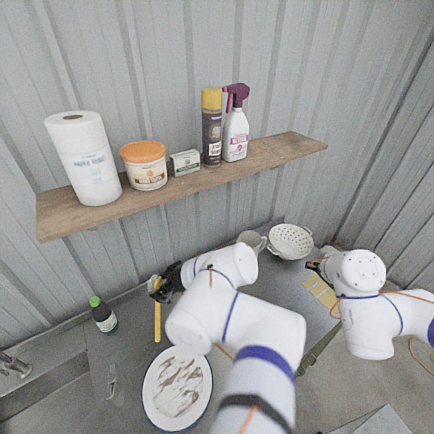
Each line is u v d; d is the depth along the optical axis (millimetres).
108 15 555
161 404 734
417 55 1465
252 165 809
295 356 364
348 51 1106
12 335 885
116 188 611
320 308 1013
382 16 1111
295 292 1074
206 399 736
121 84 647
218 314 414
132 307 996
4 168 598
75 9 518
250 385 287
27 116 569
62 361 827
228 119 751
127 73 641
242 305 420
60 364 822
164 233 1026
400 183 1863
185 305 414
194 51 686
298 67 982
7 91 526
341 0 922
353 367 1608
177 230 1095
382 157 1912
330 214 2177
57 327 876
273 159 853
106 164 557
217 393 763
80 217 559
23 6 474
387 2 1079
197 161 747
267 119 1013
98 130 513
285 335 375
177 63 700
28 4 471
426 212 1778
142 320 952
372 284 512
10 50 496
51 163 653
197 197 1031
